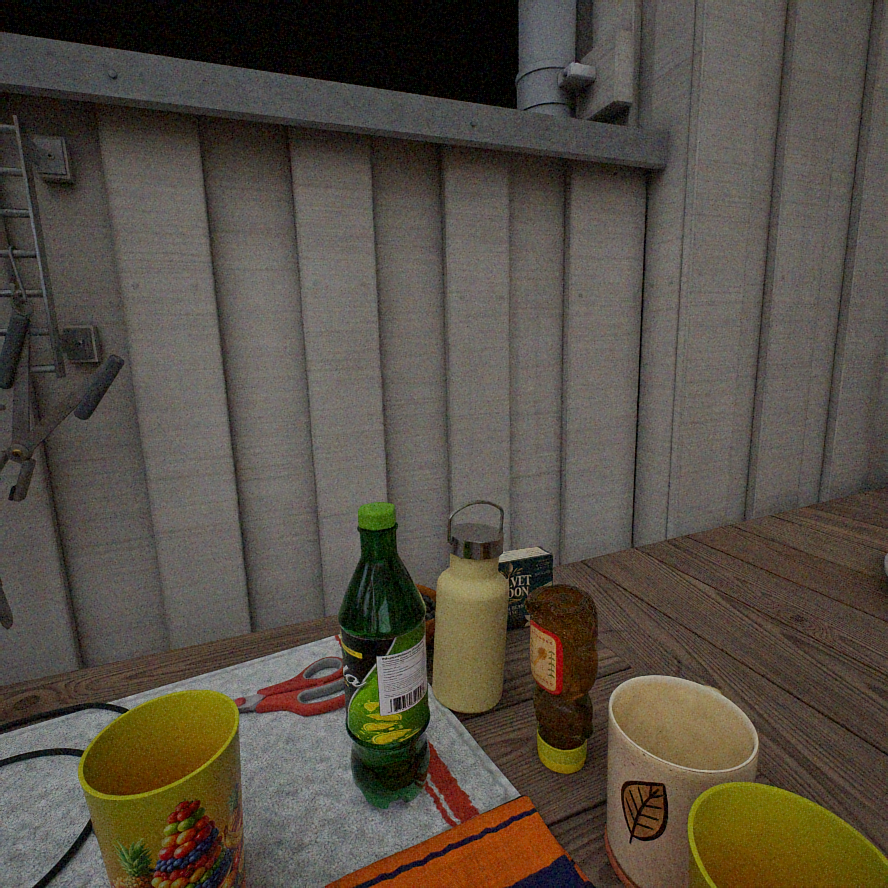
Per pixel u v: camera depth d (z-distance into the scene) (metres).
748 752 0.311
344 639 0.352
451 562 0.476
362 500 0.841
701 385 0.924
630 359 0.993
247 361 0.763
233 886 0.297
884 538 0.853
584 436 0.983
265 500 0.806
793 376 1.009
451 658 0.467
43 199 0.645
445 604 0.466
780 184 0.922
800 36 0.877
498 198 0.841
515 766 0.417
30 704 0.508
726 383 0.946
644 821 0.304
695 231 0.863
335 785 0.400
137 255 0.673
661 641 0.583
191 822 0.265
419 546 0.917
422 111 0.731
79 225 0.663
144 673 0.552
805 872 0.243
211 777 0.270
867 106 0.977
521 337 0.923
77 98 0.594
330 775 0.409
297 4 1.718
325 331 0.776
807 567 0.756
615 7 0.977
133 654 0.772
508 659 0.558
